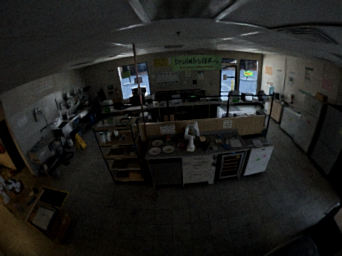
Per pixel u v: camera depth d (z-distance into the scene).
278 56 4.573
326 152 2.102
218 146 2.597
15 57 0.544
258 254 1.295
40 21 0.340
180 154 2.500
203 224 2.056
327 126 2.093
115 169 2.865
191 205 2.457
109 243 1.734
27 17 0.238
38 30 0.413
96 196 2.691
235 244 1.590
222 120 2.864
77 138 4.224
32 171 2.886
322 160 2.228
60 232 1.575
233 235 1.750
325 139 2.168
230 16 0.838
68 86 5.114
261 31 1.124
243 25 1.026
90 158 3.974
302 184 2.198
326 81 2.345
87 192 2.774
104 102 2.789
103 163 3.753
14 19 0.180
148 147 2.772
